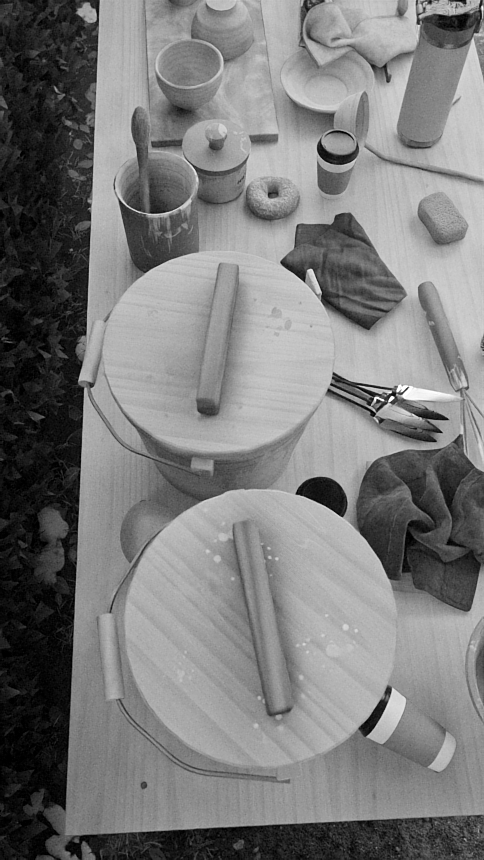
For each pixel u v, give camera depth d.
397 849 1.560
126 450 1.097
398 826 1.577
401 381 1.146
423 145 1.324
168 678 0.729
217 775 0.734
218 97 1.363
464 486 1.020
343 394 1.136
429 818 1.583
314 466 1.088
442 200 1.247
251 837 1.567
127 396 0.854
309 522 0.794
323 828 1.575
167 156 1.132
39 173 1.807
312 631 0.748
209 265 0.929
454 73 1.198
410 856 1.555
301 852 1.557
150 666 0.734
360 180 1.307
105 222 1.267
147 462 1.089
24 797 1.452
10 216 1.454
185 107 1.318
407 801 0.911
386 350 1.168
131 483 1.076
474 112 1.373
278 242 1.252
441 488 1.048
